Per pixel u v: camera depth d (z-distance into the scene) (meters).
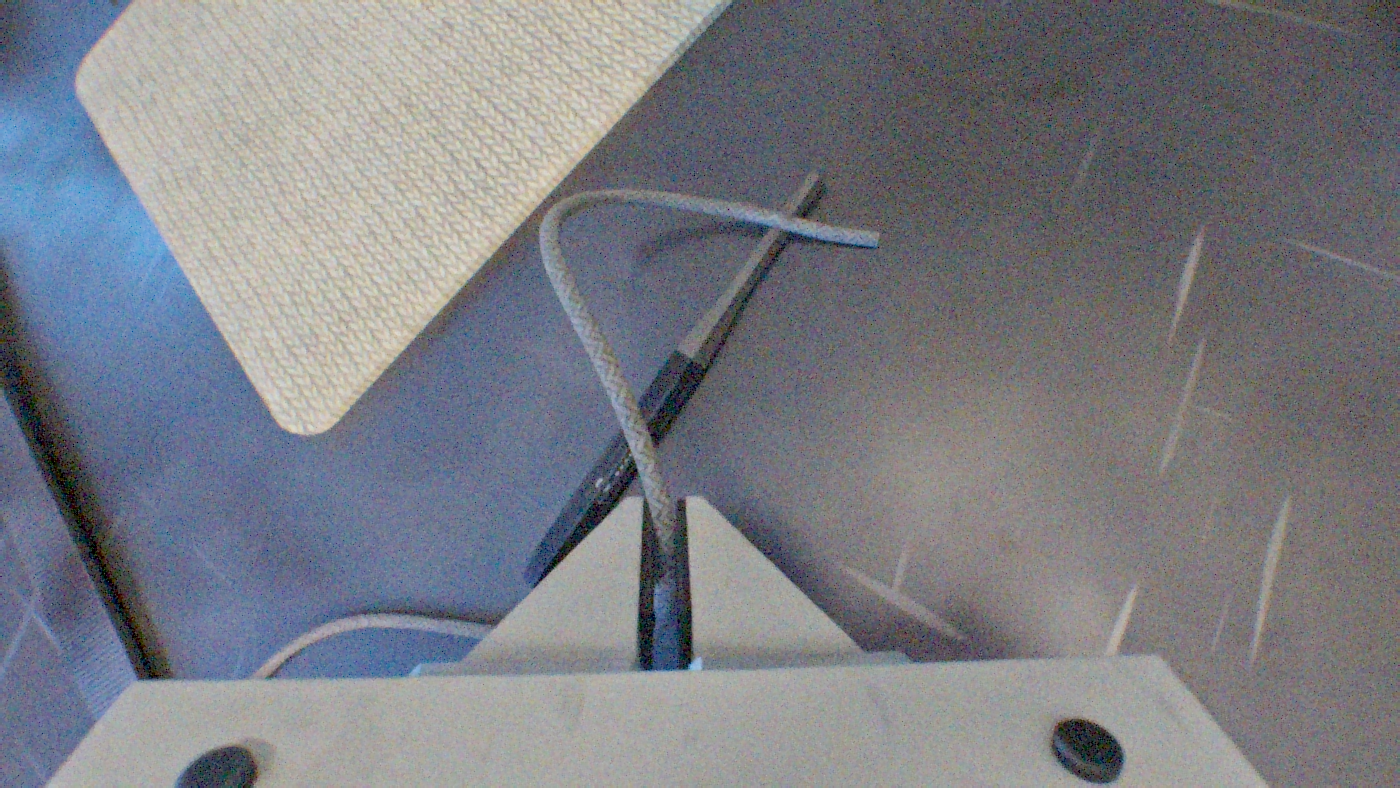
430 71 0.258
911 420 0.182
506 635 0.103
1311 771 0.142
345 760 0.063
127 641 0.238
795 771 0.063
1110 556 0.162
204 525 0.247
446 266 0.235
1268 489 0.155
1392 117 0.164
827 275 0.198
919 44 0.206
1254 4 0.180
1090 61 0.189
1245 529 0.155
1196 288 0.169
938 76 0.202
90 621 0.242
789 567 0.183
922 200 0.195
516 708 0.069
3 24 0.381
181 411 0.263
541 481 0.210
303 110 0.275
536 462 0.212
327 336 0.244
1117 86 0.186
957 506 0.174
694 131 0.222
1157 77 0.183
